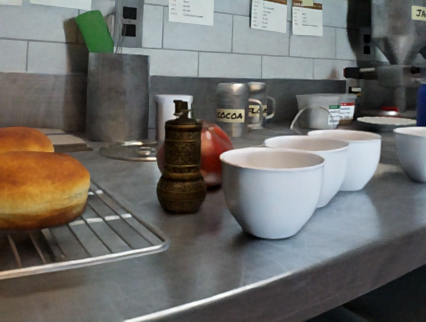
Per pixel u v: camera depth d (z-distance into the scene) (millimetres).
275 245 306
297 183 303
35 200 261
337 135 522
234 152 371
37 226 264
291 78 1220
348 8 1379
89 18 820
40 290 222
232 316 232
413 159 487
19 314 195
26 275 216
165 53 1002
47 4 849
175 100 357
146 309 212
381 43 1260
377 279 307
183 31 1032
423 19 1215
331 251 294
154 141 771
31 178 266
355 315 632
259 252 293
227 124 862
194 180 378
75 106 850
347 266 289
